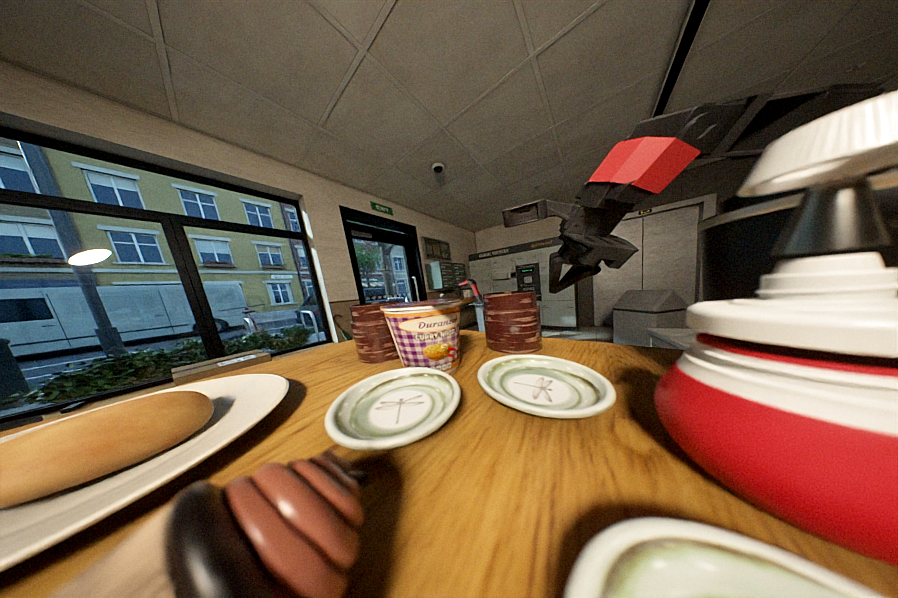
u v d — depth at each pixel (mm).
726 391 71
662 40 940
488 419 132
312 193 1698
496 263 3335
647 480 85
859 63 1135
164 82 938
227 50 842
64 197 967
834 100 123
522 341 244
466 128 1364
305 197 1656
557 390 149
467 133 1409
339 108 1142
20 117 838
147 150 1071
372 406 148
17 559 64
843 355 73
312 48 859
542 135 1491
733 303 77
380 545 71
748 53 1031
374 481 95
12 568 73
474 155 1653
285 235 1656
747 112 135
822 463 54
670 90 1168
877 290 55
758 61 1076
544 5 786
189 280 1258
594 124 1426
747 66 1099
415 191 2168
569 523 73
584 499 80
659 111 1315
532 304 247
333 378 221
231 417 151
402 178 1899
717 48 995
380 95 1087
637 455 97
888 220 74
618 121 1416
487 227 3755
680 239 2395
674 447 100
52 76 878
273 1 716
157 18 732
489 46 906
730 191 2042
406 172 1809
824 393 56
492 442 113
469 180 2036
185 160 1171
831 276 59
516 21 827
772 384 62
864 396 53
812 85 1255
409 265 2760
